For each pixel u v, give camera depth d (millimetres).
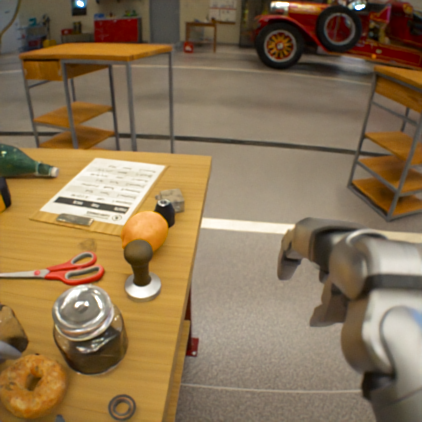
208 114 3915
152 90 4822
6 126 3560
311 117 4030
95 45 2206
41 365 373
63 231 635
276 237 2015
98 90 4835
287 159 2948
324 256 283
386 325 188
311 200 2385
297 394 1192
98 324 357
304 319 1505
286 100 4630
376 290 203
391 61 6273
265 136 3390
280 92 5011
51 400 335
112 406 355
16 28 9721
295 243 330
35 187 772
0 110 4122
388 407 174
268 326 1471
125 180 802
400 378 173
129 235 549
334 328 1459
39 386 345
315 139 3402
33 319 457
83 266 546
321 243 287
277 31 6236
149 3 9232
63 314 364
